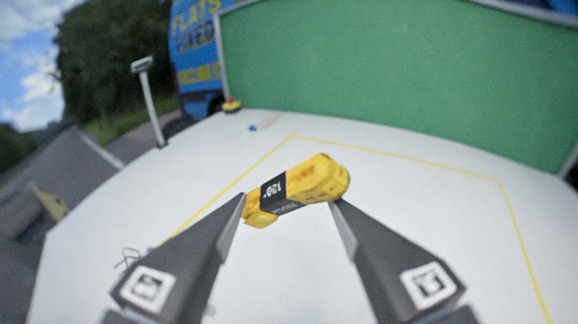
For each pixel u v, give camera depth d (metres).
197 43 1.914
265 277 0.274
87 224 0.341
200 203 0.437
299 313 0.217
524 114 0.292
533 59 0.185
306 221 0.371
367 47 0.602
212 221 0.102
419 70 0.536
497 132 0.419
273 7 0.679
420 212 0.341
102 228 0.341
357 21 0.561
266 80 0.908
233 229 0.109
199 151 0.675
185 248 0.074
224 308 0.224
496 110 0.389
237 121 0.898
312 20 0.640
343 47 0.646
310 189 0.116
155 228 0.365
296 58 0.771
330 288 0.247
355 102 0.744
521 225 0.188
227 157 0.614
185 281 0.054
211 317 0.207
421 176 0.437
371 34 0.565
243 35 0.826
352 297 0.228
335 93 0.770
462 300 0.150
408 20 0.454
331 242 0.323
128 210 0.414
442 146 0.548
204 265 0.067
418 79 0.555
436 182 0.407
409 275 0.054
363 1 0.500
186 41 2.001
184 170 0.572
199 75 2.148
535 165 0.304
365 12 0.525
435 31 0.418
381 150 0.564
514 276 0.119
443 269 0.050
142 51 4.889
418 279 0.050
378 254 0.071
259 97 0.983
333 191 0.116
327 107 0.824
